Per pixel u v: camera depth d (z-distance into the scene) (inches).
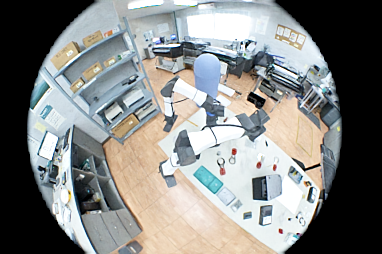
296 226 8.41
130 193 48.40
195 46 87.03
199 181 22.14
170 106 24.85
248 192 19.29
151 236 33.45
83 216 14.97
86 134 51.15
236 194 19.71
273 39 65.35
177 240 32.05
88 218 16.17
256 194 16.03
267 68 47.19
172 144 29.64
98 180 42.02
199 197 45.05
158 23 142.25
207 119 26.12
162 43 169.16
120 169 57.52
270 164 21.78
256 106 71.79
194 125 32.45
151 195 47.59
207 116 23.83
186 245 29.94
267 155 23.41
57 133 32.38
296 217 9.97
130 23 108.59
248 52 86.88
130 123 65.47
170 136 31.23
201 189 21.85
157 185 50.72
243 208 17.31
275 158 22.29
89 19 14.46
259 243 22.21
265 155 23.56
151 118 79.02
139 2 46.34
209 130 11.70
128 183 52.00
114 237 18.19
